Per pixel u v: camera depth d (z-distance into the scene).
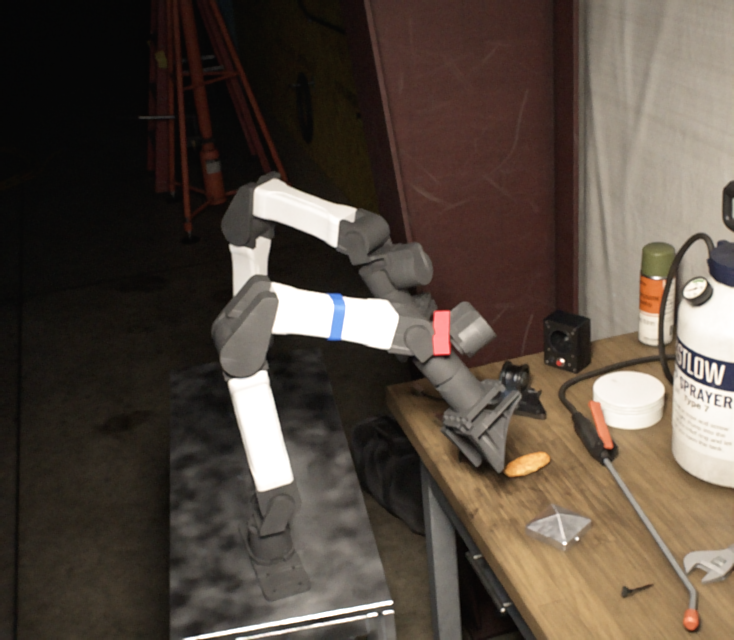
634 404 1.792
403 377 3.930
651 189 2.193
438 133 2.205
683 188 2.072
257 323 1.421
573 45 2.109
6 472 3.572
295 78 5.374
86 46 10.716
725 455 1.597
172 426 2.024
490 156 2.260
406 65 2.126
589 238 2.523
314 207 1.809
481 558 1.681
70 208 6.064
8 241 5.650
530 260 2.392
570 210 2.277
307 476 1.831
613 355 2.049
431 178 2.241
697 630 1.368
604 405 1.817
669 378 1.871
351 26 2.101
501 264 2.374
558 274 2.407
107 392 4.023
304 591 1.557
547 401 1.915
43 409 3.946
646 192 2.217
